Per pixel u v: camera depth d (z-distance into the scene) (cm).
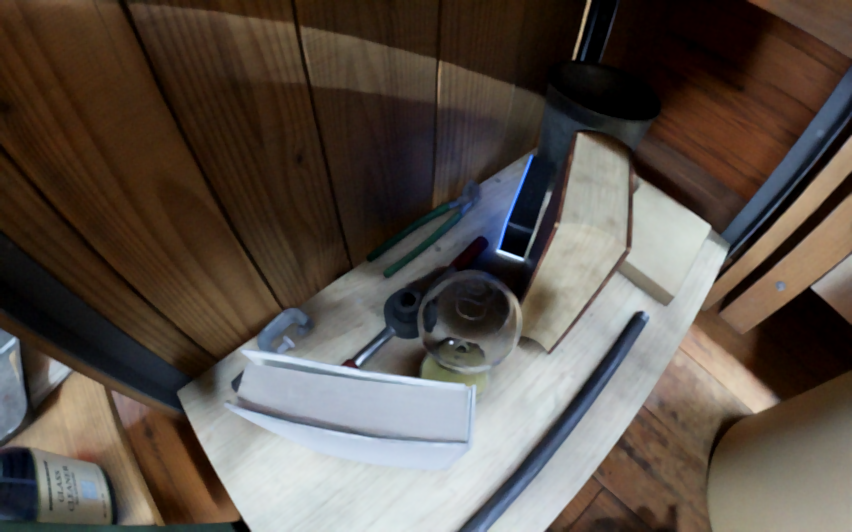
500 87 58.2
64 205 23.8
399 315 47.7
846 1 9.0
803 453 35.9
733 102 93.5
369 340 49.8
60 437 37.2
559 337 44.6
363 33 35.1
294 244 48.8
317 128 40.2
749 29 77.3
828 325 76.4
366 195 53.1
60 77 18.5
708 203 104.0
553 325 44.4
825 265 52.0
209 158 32.3
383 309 52.7
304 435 24.3
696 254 55.3
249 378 23.1
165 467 58.3
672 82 106.6
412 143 52.6
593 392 43.4
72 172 23.0
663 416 66.0
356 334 50.3
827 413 35.2
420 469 40.0
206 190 34.2
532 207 54.9
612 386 45.8
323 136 41.0
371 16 34.3
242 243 43.2
